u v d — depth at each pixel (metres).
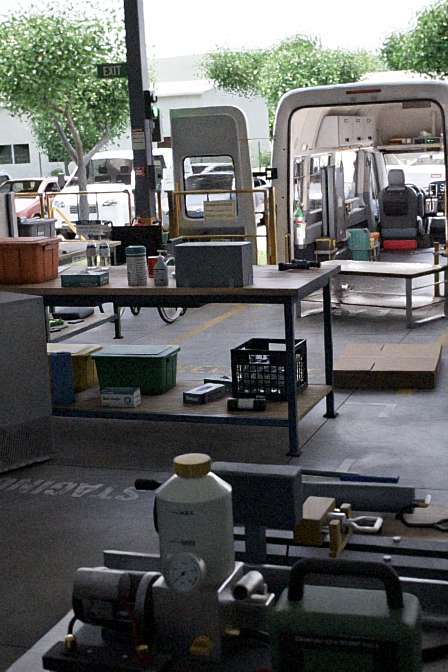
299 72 40.300
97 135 44.573
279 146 10.469
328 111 11.584
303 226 10.869
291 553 1.883
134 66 10.299
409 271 8.683
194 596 1.478
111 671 1.451
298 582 1.247
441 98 9.867
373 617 1.200
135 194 10.548
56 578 3.970
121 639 1.561
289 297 5.194
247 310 9.882
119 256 9.432
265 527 1.834
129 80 10.343
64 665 1.476
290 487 1.763
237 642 1.537
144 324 9.397
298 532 1.864
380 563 1.221
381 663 1.189
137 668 1.438
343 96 10.167
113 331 9.123
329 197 11.941
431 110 14.119
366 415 6.033
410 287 8.534
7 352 5.193
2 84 18.338
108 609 1.519
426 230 15.410
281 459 5.292
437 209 15.006
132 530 4.423
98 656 1.476
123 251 9.407
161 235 9.256
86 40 18.586
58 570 4.044
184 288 5.318
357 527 1.857
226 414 5.483
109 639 1.569
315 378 7.005
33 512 4.700
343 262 9.497
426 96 9.909
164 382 5.993
